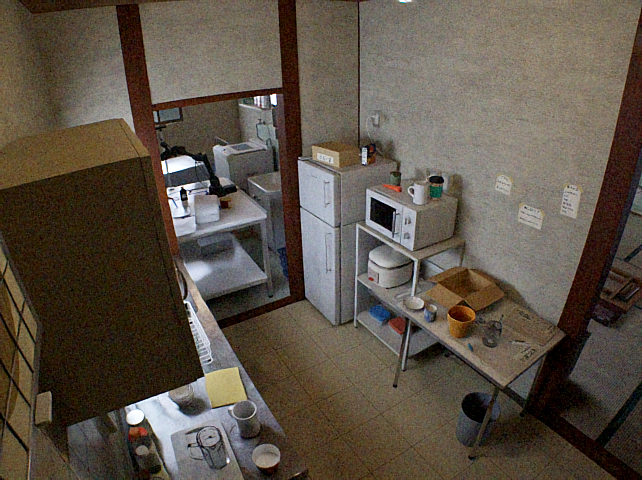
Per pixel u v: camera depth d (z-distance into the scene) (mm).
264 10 2236
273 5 2249
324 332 3015
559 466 1831
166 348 729
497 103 1876
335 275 2794
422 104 2343
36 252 531
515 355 1746
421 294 2243
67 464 539
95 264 592
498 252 2153
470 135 2097
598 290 1691
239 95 2394
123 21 1849
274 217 3879
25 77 1204
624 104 1321
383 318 2863
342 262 2778
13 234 502
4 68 913
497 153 1974
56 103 1846
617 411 2096
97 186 548
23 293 414
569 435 2000
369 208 2490
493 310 2070
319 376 2604
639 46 1203
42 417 317
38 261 537
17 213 495
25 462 267
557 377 1952
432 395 2402
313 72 2595
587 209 1607
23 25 1317
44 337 585
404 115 2513
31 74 1340
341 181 2485
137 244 619
